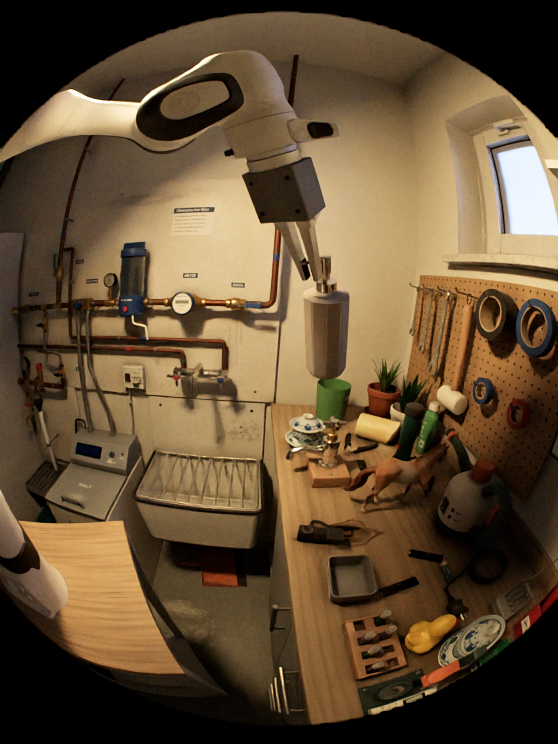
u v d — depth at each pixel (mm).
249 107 216
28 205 793
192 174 894
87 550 377
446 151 677
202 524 913
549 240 420
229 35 396
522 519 408
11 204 750
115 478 953
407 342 1135
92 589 290
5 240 673
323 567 434
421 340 988
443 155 704
